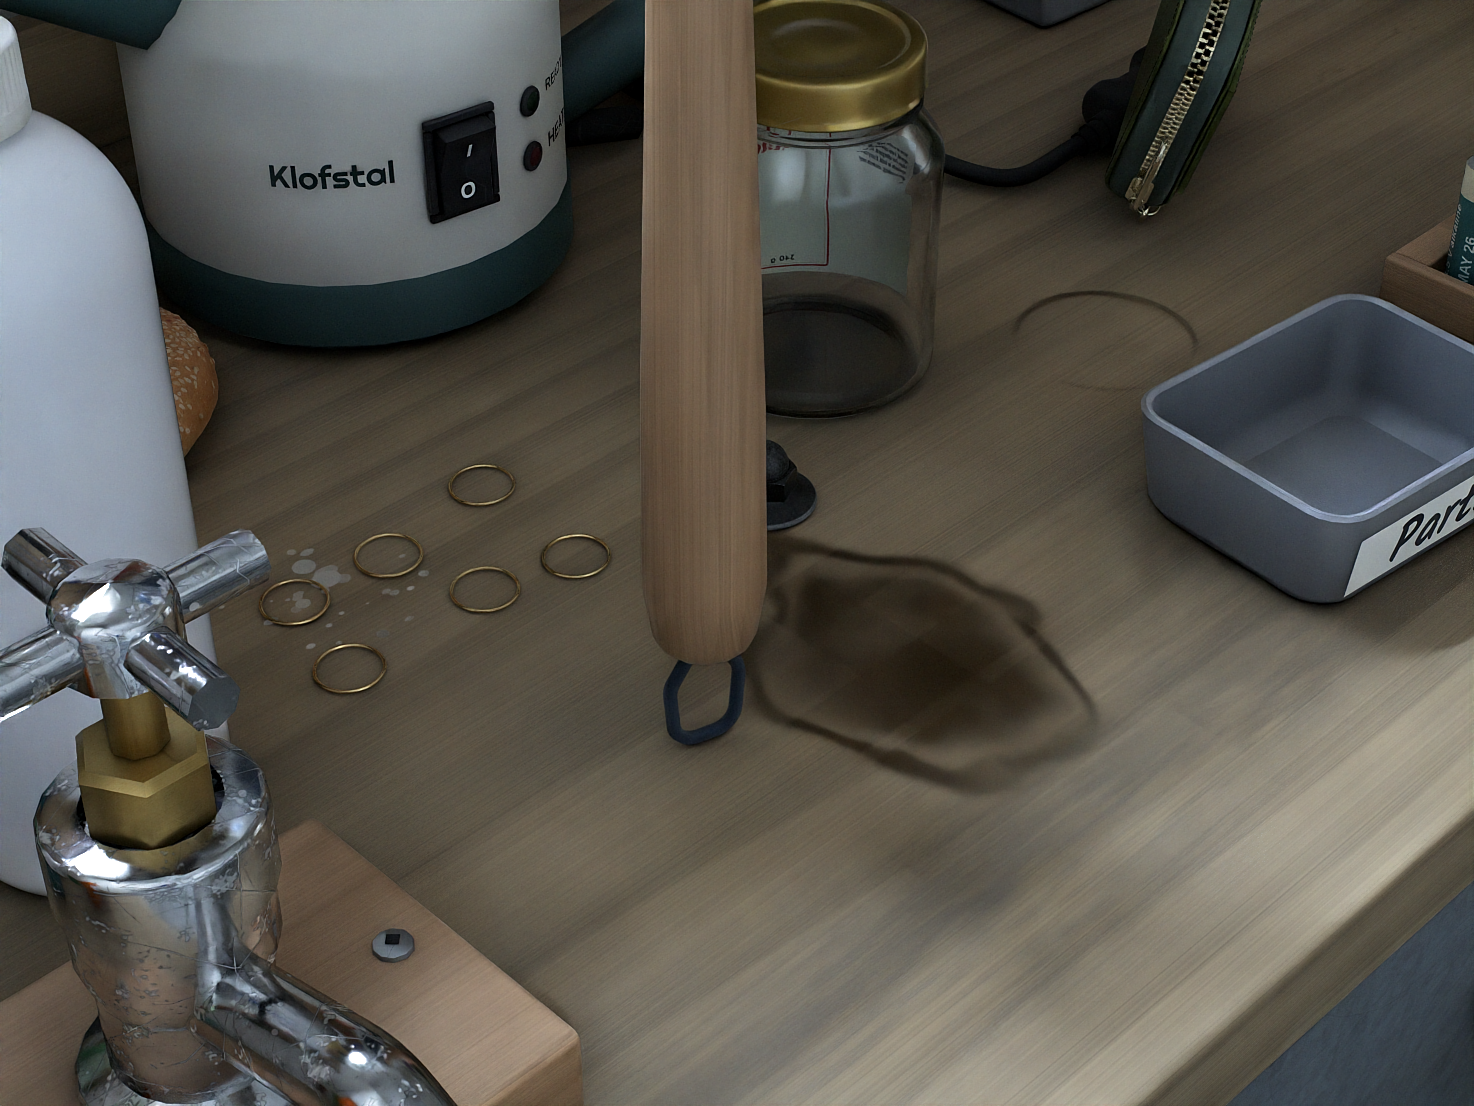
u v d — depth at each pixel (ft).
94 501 1.639
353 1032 1.398
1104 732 2.002
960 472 2.285
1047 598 2.139
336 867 1.743
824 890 1.862
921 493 2.259
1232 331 2.475
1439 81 2.901
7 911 1.845
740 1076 1.721
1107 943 1.820
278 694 2.039
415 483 2.272
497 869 1.880
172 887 1.407
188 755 1.415
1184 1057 1.736
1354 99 2.866
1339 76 2.911
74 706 1.723
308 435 2.332
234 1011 1.450
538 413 2.361
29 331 1.546
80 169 1.572
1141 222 2.638
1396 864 1.884
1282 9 3.053
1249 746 1.989
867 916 1.841
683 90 1.605
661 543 1.829
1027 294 2.530
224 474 2.283
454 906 1.849
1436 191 2.697
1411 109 2.846
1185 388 2.210
